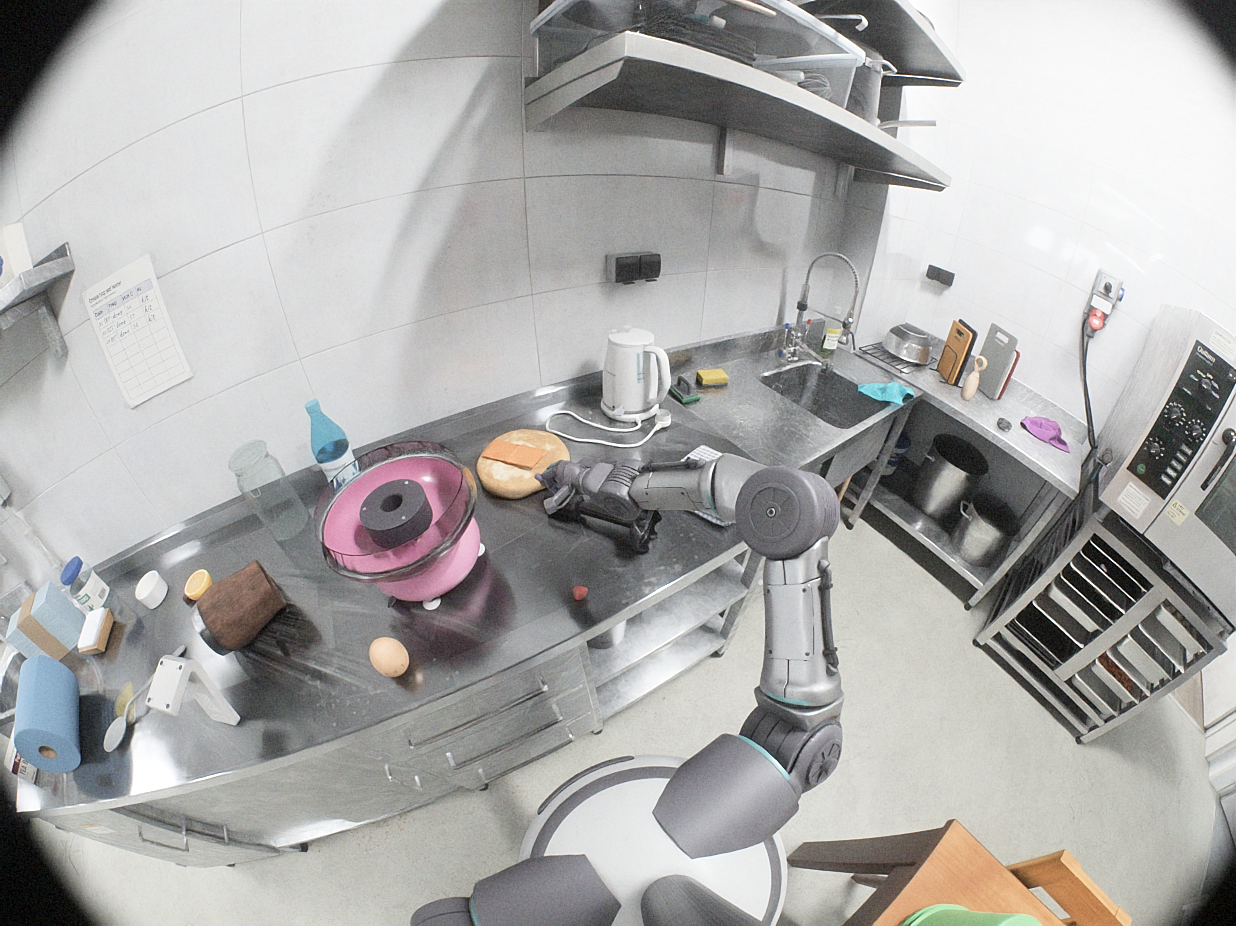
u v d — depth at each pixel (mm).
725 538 783
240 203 443
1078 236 930
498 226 814
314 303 660
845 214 1425
